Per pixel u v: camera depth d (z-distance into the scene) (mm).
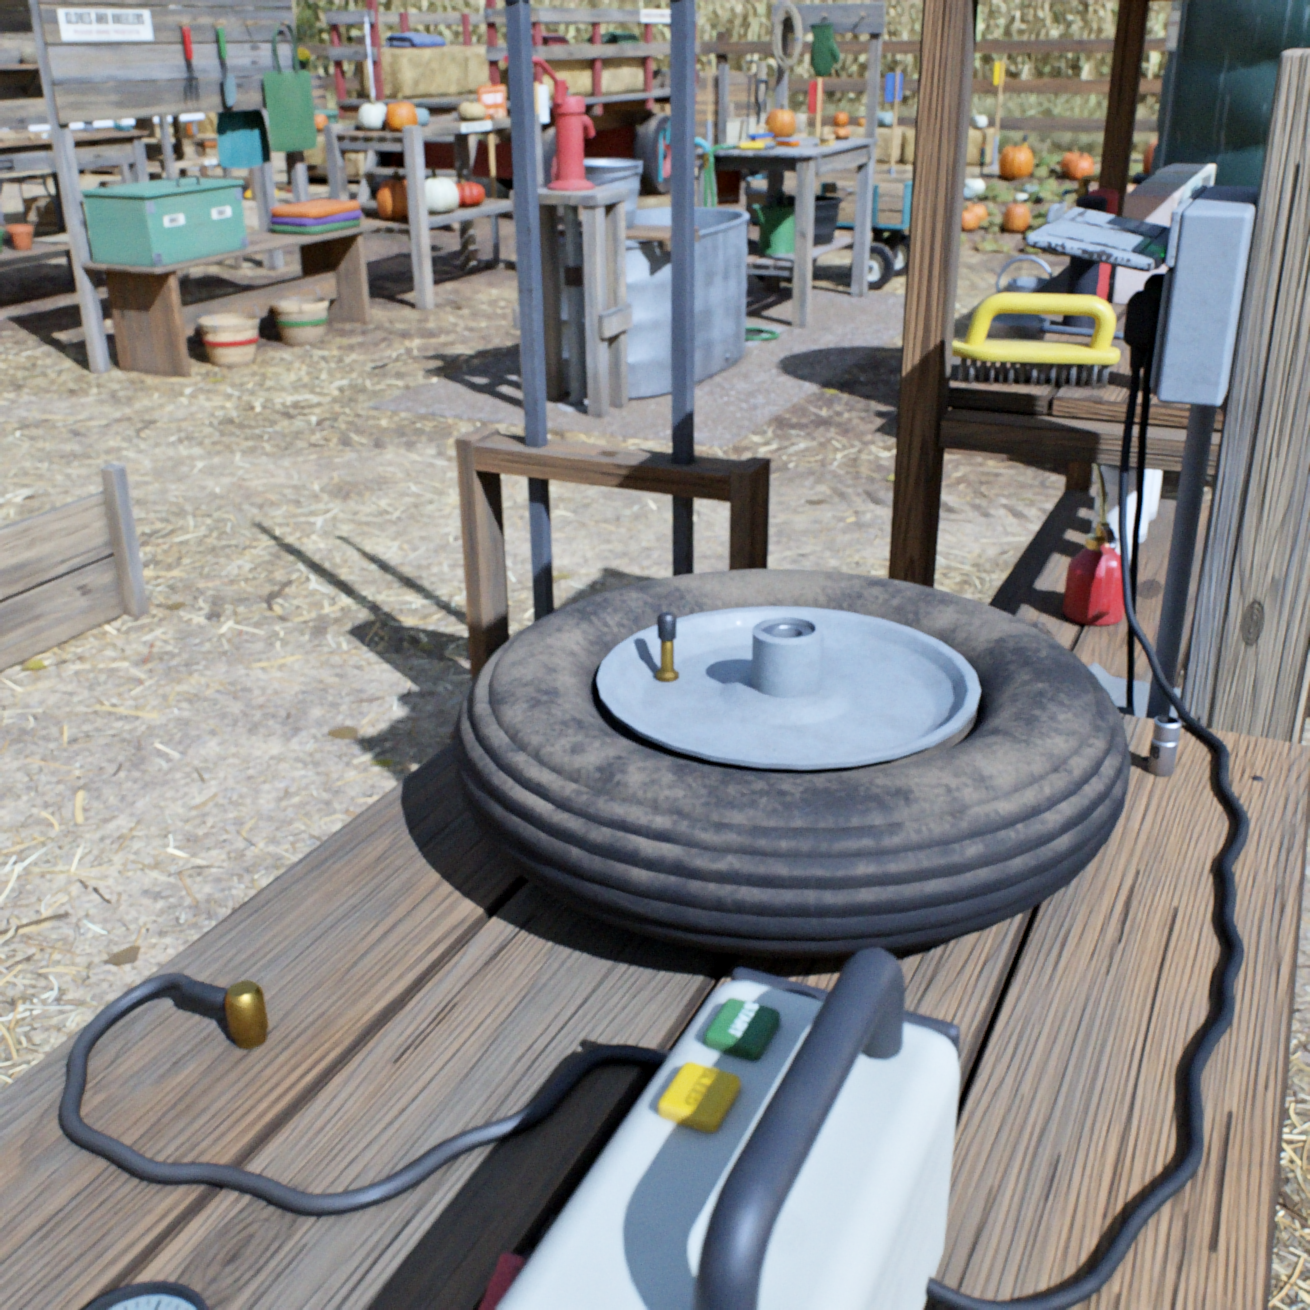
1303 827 894
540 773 748
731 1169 399
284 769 2816
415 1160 636
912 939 707
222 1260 586
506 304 7638
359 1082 684
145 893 2413
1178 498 1203
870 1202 452
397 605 3620
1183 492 1196
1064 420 1347
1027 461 4763
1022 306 1365
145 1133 654
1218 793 935
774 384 5831
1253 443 1055
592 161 5533
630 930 739
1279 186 987
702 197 6911
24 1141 650
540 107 8435
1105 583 1824
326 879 849
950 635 910
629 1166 465
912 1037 523
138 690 3163
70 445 5071
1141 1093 673
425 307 7482
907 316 1334
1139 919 804
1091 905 817
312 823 2622
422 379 5994
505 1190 619
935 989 746
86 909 2370
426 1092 677
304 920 810
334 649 3364
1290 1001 737
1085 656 1789
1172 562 1221
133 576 3519
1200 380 1008
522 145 2468
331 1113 665
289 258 9285
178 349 6018
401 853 875
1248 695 1125
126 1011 721
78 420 5387
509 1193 618
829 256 9147
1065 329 1480
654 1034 715
